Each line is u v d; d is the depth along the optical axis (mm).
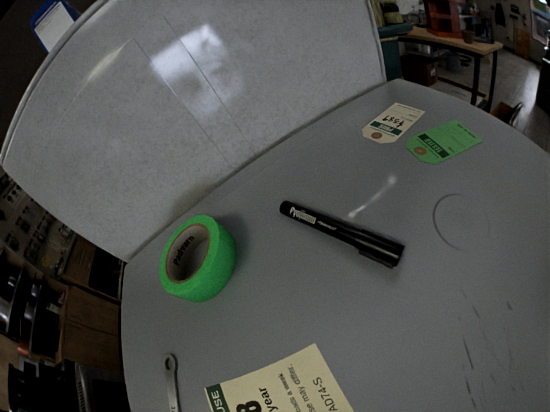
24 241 925
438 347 96
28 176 149
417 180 183
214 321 190
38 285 922
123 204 292
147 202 314
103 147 217
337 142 271
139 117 222
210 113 270
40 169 161
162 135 257
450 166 171
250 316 179
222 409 127
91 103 168
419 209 166
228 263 212
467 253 121
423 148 200
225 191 319
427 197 168
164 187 313
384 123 253
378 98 299
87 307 1248
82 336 998
